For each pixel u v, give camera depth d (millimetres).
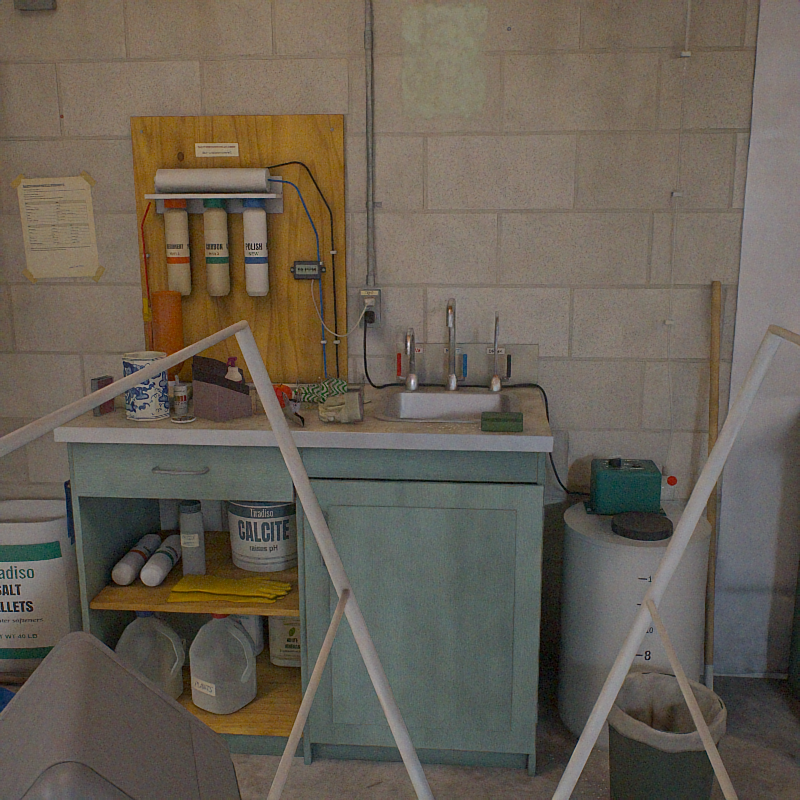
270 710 2336
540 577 2071
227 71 2417
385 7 2346
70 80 2461
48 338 2629
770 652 2626
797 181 2341
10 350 2650
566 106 2359
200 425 2086
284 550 2397
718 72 2307
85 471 2116
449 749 2190
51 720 961
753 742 2342
